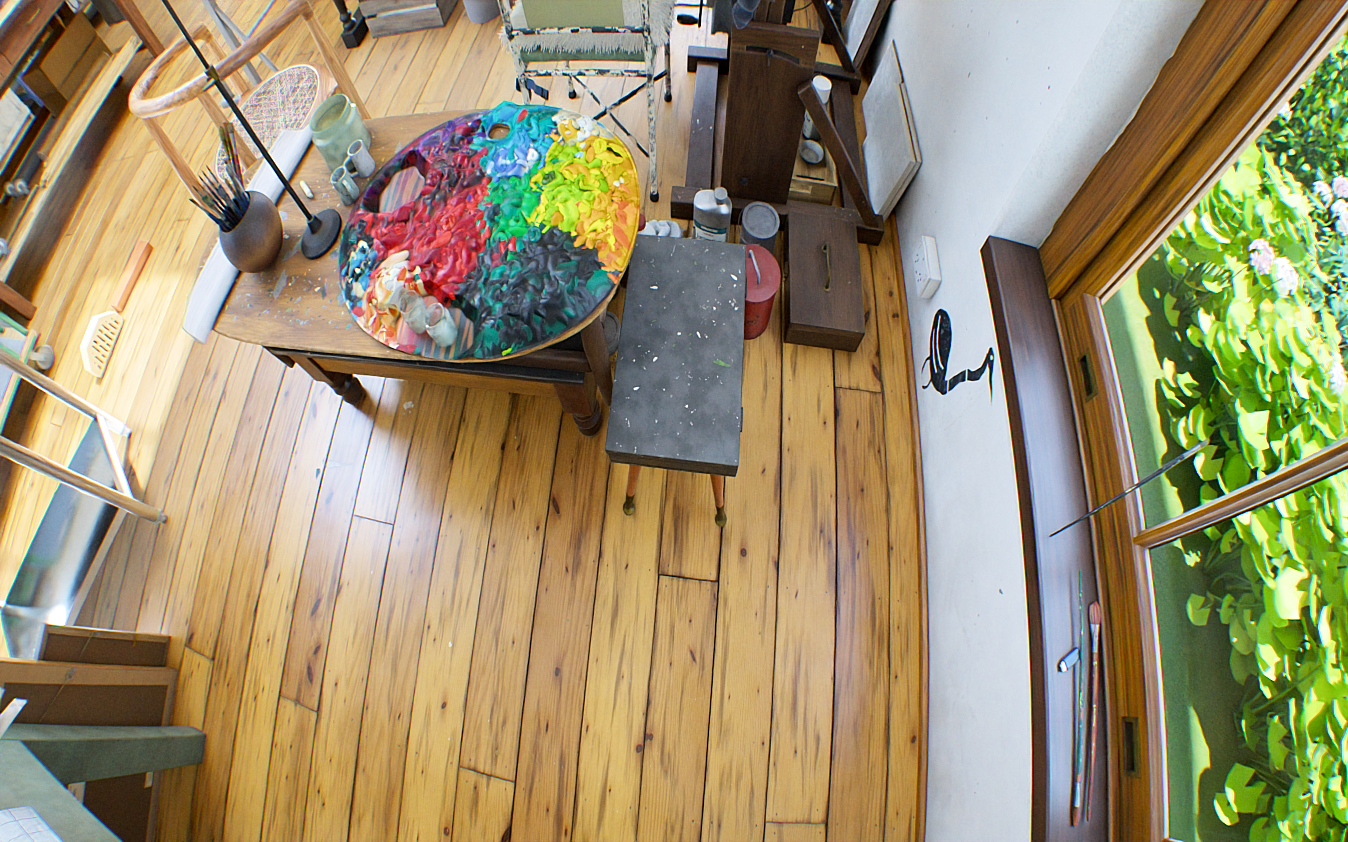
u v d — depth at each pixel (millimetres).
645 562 1184
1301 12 305
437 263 775
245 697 1033
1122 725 588
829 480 1246
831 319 1295
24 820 321
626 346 958
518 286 750
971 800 795
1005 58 839
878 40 1664
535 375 978
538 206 805
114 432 1292
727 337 964
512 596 1155
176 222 1634
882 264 1467
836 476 1253
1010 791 684
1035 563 716
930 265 1180
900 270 1436
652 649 1128
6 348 1153
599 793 1008
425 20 1898
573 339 1003
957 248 1085
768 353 1365
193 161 1769
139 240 1619
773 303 1417
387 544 1190
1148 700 549
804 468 1257
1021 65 784
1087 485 736
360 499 1229
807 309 1305
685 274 1012
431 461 1266
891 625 1123
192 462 1257
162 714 960
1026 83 772
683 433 900
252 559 1162
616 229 789
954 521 1036
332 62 1125
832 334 1310
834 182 1465
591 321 765
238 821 920
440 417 1308
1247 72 399
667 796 1007
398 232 790
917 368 1310
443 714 1057
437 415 1310
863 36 1663
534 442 1284
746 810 995
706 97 1640
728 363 945
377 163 898
